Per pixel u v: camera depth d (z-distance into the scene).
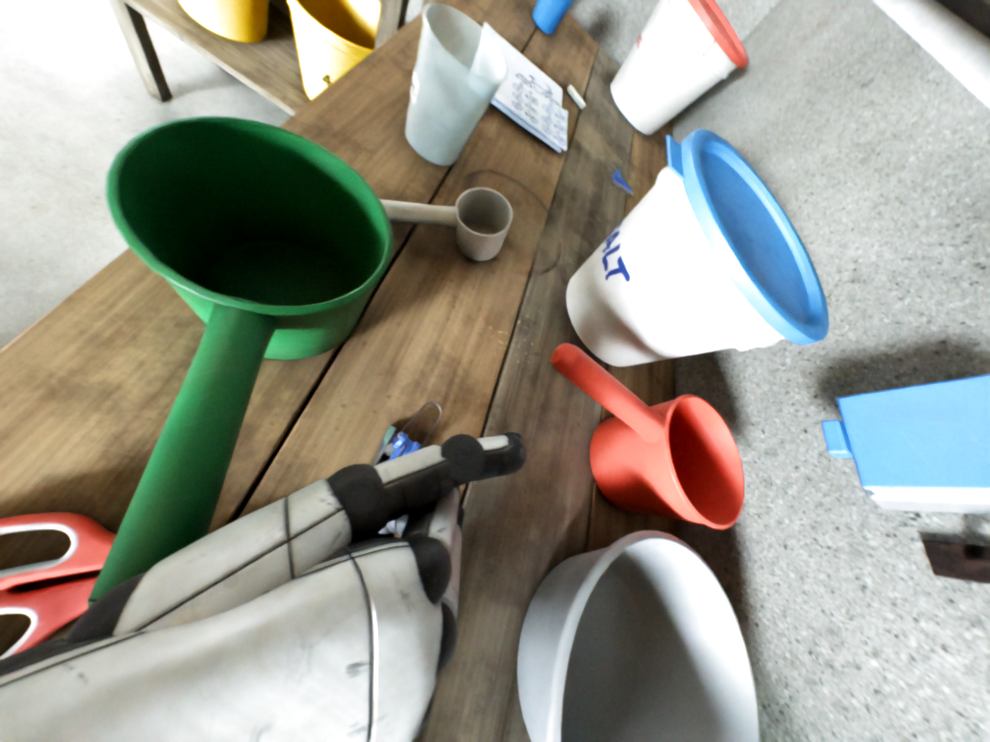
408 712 0.106
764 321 0.261
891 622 0.246
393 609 0.101
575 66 0.706
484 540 0.278
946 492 0.227
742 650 0.270
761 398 0.397
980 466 0.214
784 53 0.660
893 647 0.240
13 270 0.765
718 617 0.282
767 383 0.399
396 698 0.101
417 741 0.214
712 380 0.463
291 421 0.235
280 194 0.227
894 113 0.418
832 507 0.301
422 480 0.137
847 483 0.300
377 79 0.388
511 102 0.488
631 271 0.327
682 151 0.277
